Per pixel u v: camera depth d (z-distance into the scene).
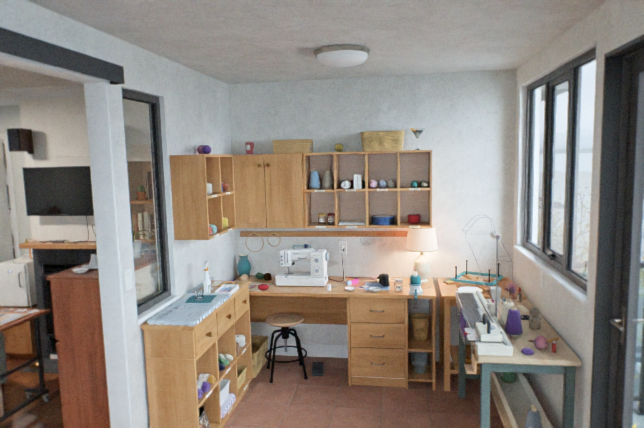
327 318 4.463
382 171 4.273
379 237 4.352
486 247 4.216
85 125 4.347
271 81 4.319
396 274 4.367
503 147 4.099
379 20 2.475
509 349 2.603
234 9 2.233
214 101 4.077
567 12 2.420
